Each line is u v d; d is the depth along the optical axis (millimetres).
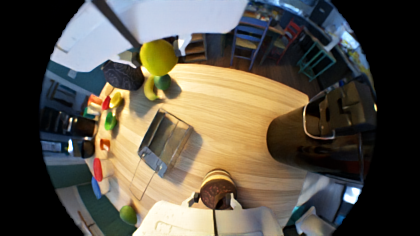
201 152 234
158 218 65
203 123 255
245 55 1414
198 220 71
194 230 56
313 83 1110
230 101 265
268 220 53
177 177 220
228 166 216
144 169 233
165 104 288
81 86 494
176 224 62
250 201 178
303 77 1171
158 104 292
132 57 76
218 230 55
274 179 186
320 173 60
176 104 282
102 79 822
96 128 310
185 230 56
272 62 1322
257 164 208
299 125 108
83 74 469
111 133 290
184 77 311
